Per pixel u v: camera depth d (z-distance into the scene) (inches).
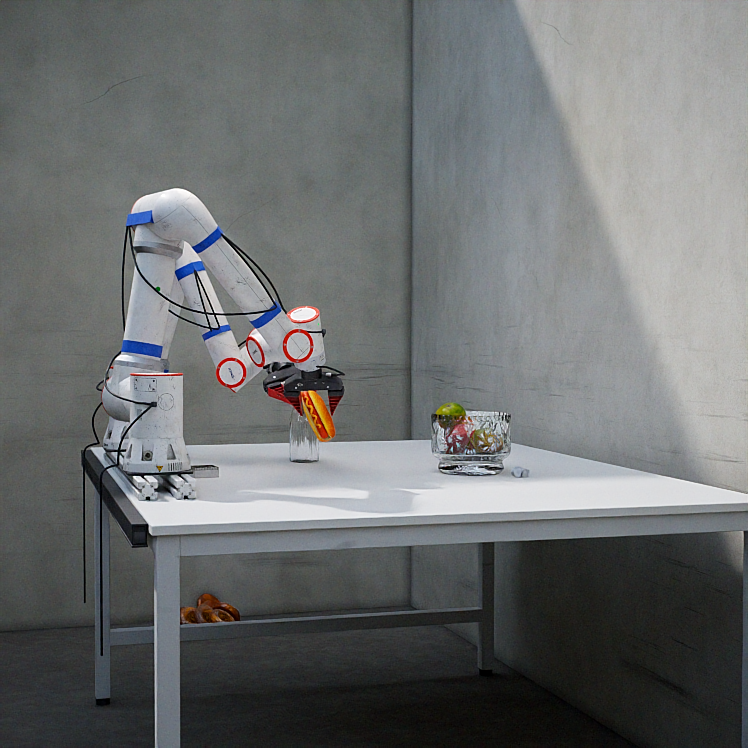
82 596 195.78
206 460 139.94
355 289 207.10
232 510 100.89
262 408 203.17
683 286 130.04
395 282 209.06
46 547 194.00
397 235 208.93
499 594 175.81
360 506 103.32
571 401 154.38
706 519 105.69
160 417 111.62
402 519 98.09
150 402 111.48
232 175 200.69
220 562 201.90
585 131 150.37
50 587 194.35
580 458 142.85
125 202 195.98
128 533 97.24
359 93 206.36
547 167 160.28
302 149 203.86
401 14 208.05
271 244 202.83
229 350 133.74
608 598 145.80
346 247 206.46
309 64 203.80
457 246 189.91
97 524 153.74
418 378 206.79
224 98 199.98
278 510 100.93
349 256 206.65
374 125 207.25
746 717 108.28
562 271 156.46
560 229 156.90
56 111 192.60
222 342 133.61
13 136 190.88
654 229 135.44
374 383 208.50
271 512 99.81
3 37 190.06
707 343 125.90
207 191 199.61
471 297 184.78
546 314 160.87
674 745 132.36
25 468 192.77
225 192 200.45
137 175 196.39
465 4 186.16
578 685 153.16
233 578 202.59
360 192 206.88
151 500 106.77
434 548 200.25
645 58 136.98
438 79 197.03
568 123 154.60
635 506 103.60
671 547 132.64
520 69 167.87
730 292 122.04
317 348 125.33
